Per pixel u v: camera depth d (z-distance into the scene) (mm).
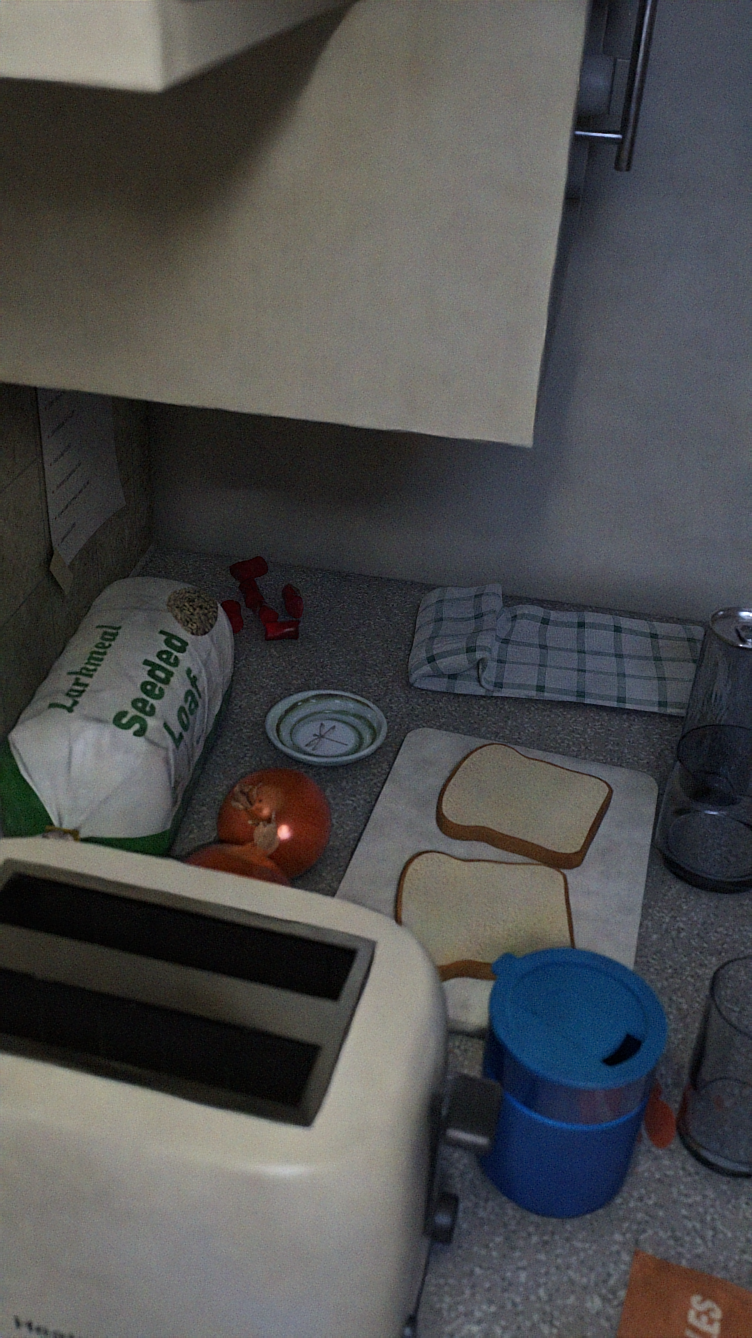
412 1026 531
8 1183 502
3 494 914
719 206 1015
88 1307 532
